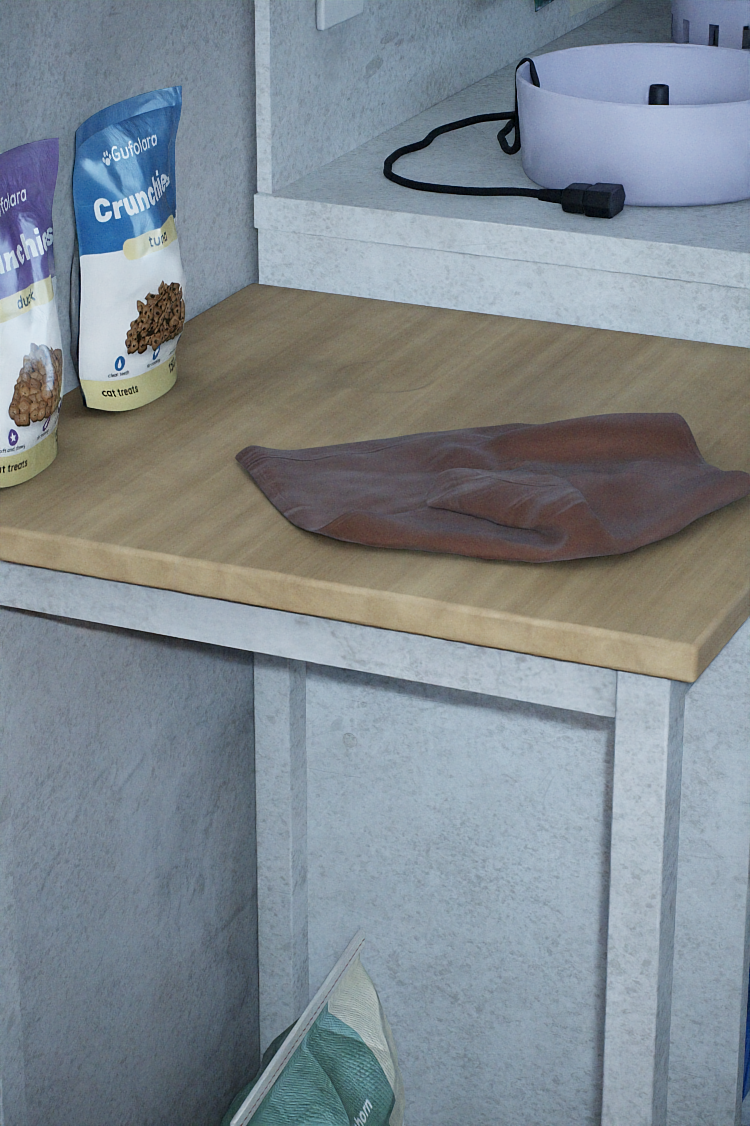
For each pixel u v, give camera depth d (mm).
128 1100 2141
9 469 1688
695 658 1487
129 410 1822
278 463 1711
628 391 1857
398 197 2067
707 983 2156
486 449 1728
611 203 2008
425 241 2032
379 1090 1993
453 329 1978
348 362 1912
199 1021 2236
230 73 2034
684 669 1490
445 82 2342
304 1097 1917
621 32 2589
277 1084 1909
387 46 2224
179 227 1999
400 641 1587
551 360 1916
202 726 2158
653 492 1643
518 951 2216
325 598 1565
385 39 2218
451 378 1881
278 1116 1892
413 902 2240
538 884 2187
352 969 2048
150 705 2073
